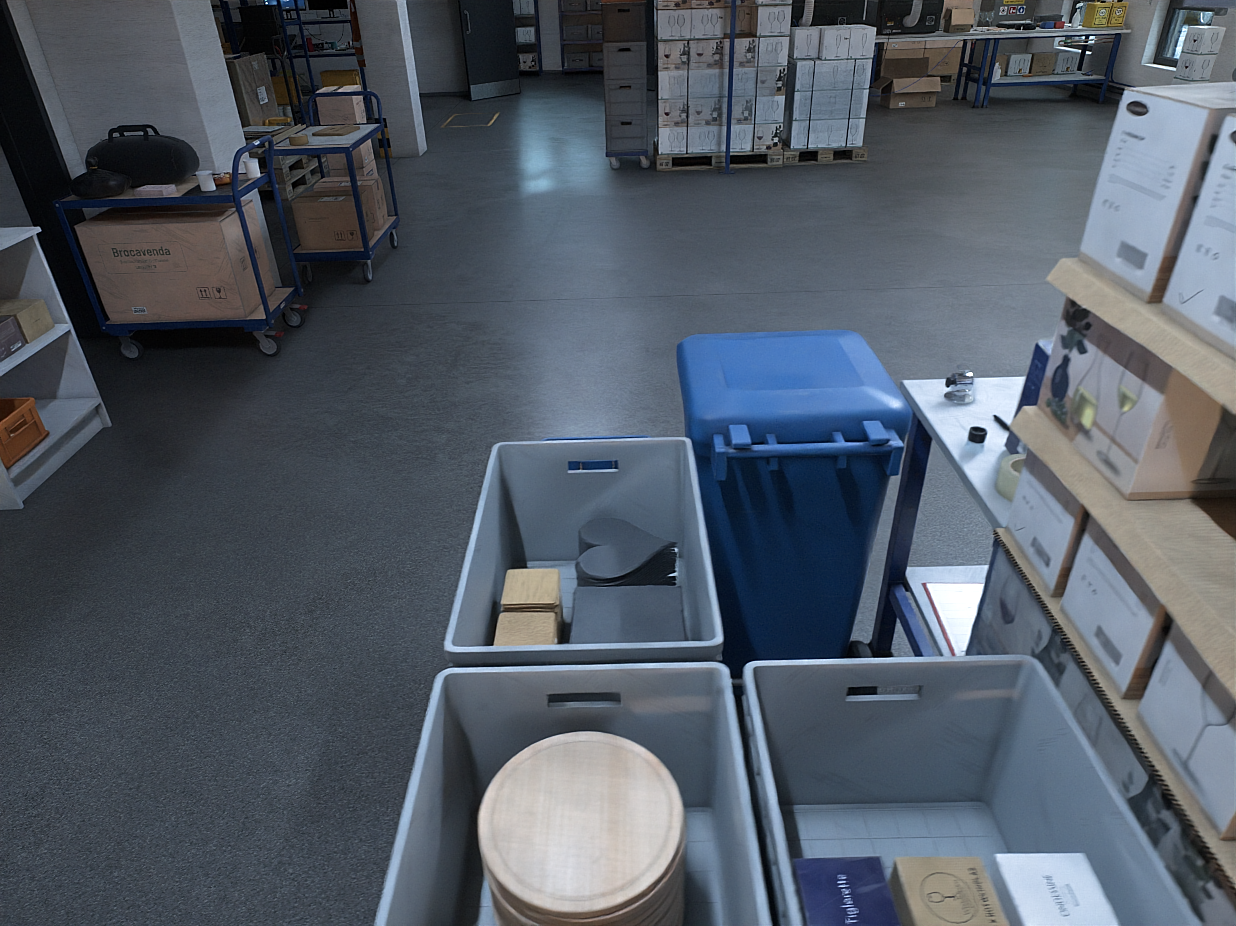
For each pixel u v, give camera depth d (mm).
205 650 2481
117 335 4271
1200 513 1041
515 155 8779
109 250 4066
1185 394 988
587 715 1173
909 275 5114
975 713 1169
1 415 3328
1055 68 10447
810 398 1764
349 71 11159
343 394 3953
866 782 1249
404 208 6995
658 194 7102
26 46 3987
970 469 1617
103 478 3362
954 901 903
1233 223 868
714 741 1196
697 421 1748
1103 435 1114
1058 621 1222
